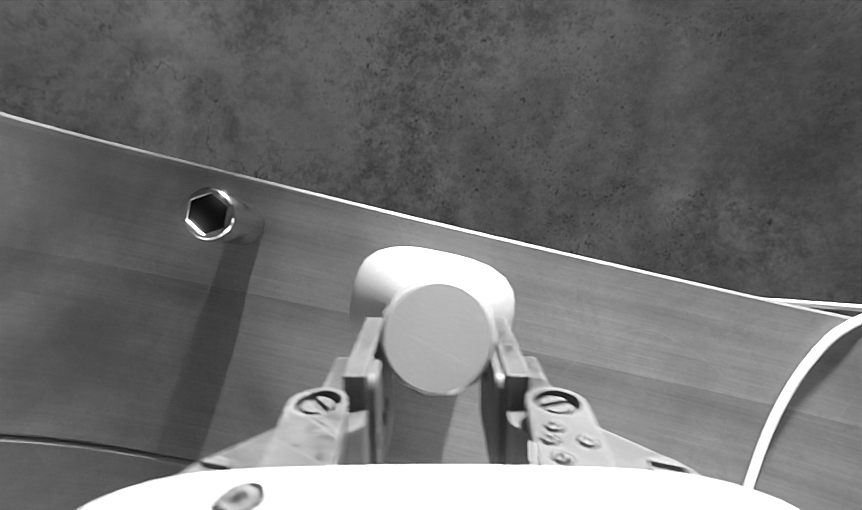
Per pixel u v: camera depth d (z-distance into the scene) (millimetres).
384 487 63
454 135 1275
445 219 1272
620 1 1285
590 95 1281
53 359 345
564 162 1277
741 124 1283
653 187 1278
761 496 64
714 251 1277
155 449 345
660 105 1282
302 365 347
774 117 1284
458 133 1276
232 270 347
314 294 348
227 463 86
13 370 345
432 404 347
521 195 1275
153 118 1268
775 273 1278
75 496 344
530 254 350
